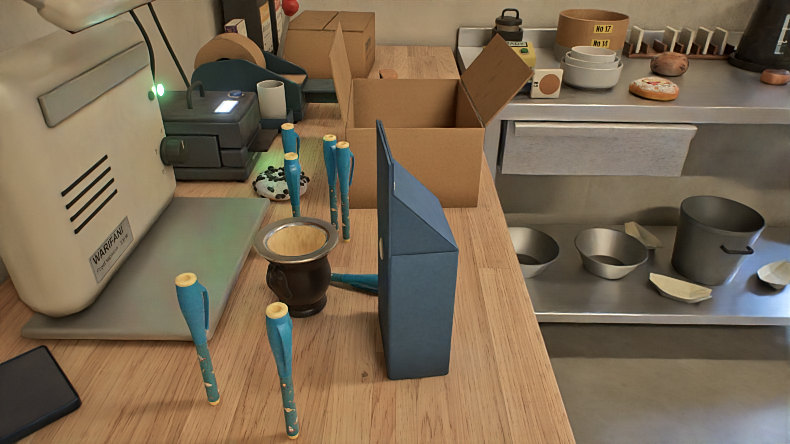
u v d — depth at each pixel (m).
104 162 0.582
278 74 1.173
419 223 0.446
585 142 1.334
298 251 0.624
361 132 0.765
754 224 1.746
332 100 1.157
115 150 0.604
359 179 0.803
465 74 0.964
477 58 0.958
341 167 0.683
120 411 0.498
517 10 1.576
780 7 1.470
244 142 0.869
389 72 1.353
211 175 0.882
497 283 0.674
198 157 0.866
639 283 1.770
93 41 0.575
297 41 1.331
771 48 1.510
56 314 0.557
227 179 0.888
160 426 0.485
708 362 1.800
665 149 1.343
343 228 0.735
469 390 0.526
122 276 0.641
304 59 1.352
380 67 1.524
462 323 0.609
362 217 0.807
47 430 0.479
